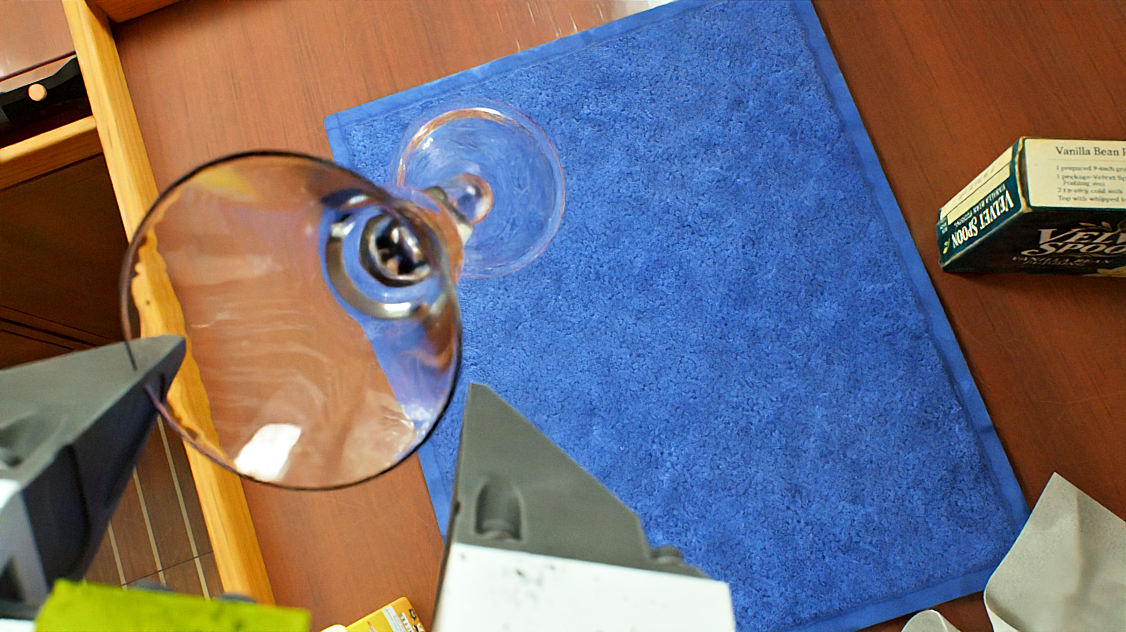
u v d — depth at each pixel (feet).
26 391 0.477
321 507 1.421
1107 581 1.316
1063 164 1.152
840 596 1.329
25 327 2.948
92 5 1.558
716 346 1.415
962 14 1.512
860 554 1.339
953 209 1.367
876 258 1.426
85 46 1.502
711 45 1.517
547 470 0.512
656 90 1.508
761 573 1.343
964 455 1.357
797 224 1.446
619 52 1.526
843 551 1.341
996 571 1.312
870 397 1.383
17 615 0.394
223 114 1.568
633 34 1.531
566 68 1.527
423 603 1.381
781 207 1.453
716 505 1.367
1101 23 1.493
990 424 1.363
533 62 1.533
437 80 1.539
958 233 1.343
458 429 1.415
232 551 1.320
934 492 1.349
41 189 2.192
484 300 1.454
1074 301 1.405
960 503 1.344
